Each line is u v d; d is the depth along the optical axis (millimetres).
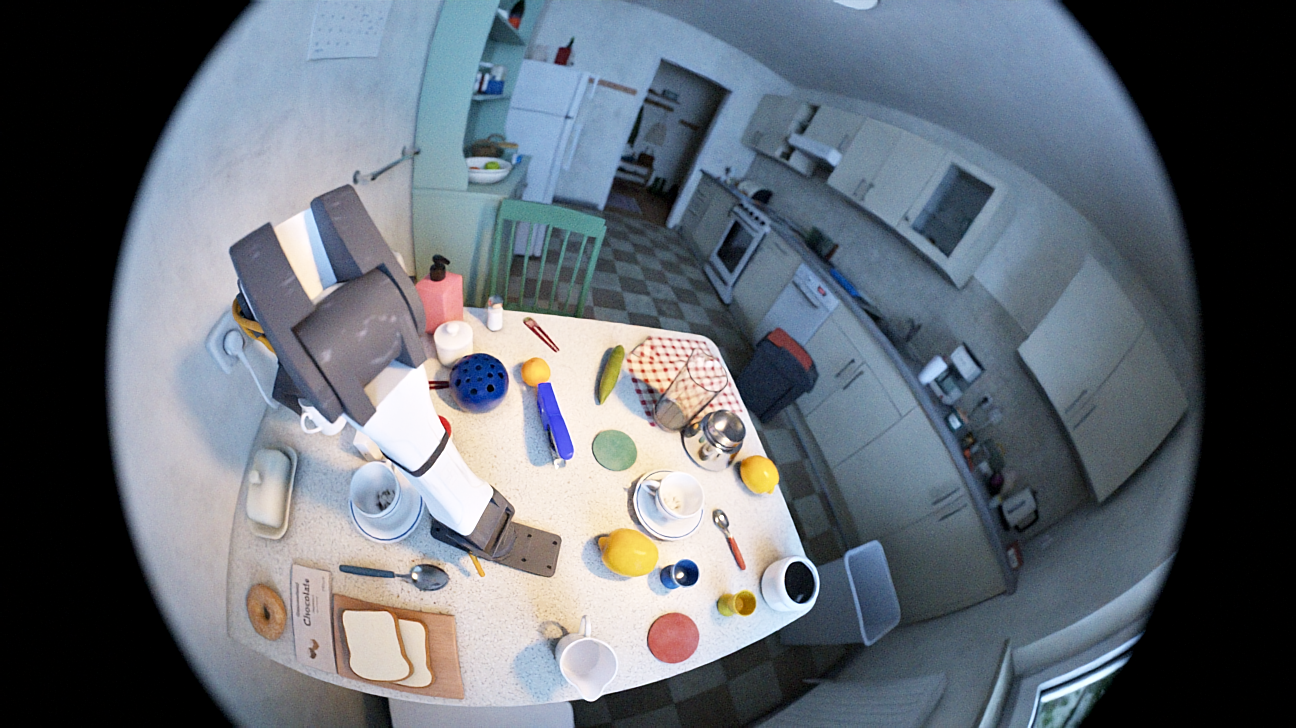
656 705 699
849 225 2099
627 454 570
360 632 174
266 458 206
